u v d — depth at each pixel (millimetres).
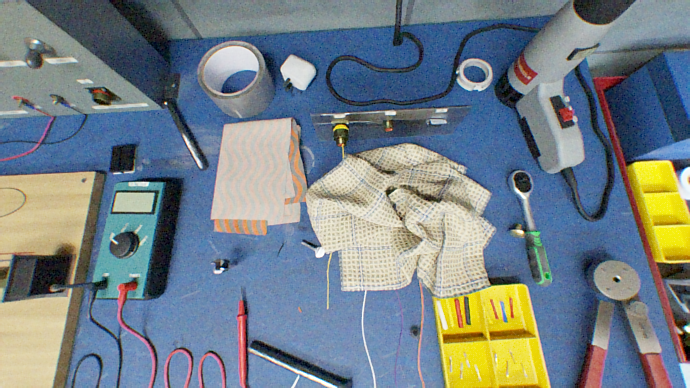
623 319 349
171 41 521
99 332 396
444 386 361
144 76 441
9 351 378
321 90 480
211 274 410
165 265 405
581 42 317
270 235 421
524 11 501
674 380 352
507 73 423
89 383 380
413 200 361
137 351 387
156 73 469
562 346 367
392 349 374
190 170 453
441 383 362
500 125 450
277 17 493
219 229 422
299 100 477
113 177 456
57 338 379
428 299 388
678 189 546
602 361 337
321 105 473
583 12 297
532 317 358
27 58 323
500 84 446
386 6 480
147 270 376
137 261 379
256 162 442
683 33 564
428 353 371
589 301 379
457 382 359
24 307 392
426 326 380
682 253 535
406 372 367
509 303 380
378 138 453
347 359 374
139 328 395
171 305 401
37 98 439
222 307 397
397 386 362
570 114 371
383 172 379
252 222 423
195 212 435
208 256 417
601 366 336
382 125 411
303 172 433
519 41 488
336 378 369
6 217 427
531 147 428
